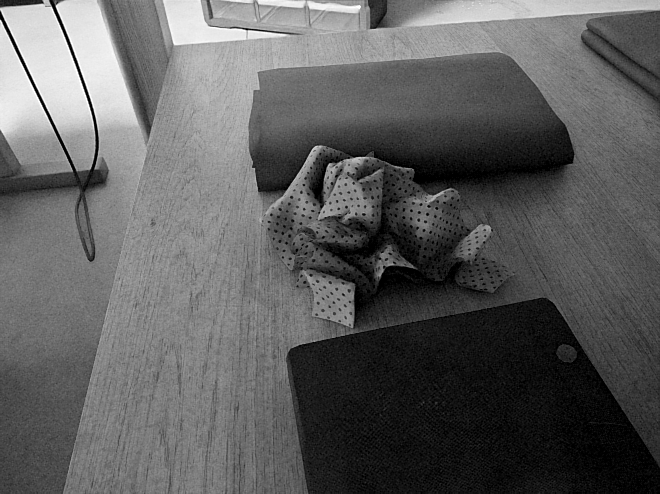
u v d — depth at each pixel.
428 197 0.564
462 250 0.511
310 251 0.487
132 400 0.437
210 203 0.626
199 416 0.425
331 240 0.472
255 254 0.560
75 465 0.398
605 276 0.522
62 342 0.805
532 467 0.325
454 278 0.526
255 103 0.762
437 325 0.409
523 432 0.340
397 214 0.536
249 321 0.494
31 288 0.890
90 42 1.662
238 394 0.438
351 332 0.482
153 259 0.559
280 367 0.456
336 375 0.379
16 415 0.716
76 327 0.826
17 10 1.908
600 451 0.329
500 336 0.397
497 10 1.755
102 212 1.033
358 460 0.331
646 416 0.412
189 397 0.438
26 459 0.670
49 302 0.865
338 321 0.485
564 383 0.365
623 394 0.427
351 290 0.462
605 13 1.027
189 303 0.513
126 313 0.506
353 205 0.516
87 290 0.883
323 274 0.472
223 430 0.415
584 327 0.477
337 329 0.484
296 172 0.618
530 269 0.532
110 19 0.825
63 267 0.924
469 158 0.625
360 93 0.722
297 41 0.967
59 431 0.698
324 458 0.331
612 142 0.695
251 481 0.385
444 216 0.530
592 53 0.896
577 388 0.356
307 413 0.358
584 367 0.368
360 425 0.350
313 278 0.471
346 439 0.342
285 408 0.428
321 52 0.928
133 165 1.149
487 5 1.791
